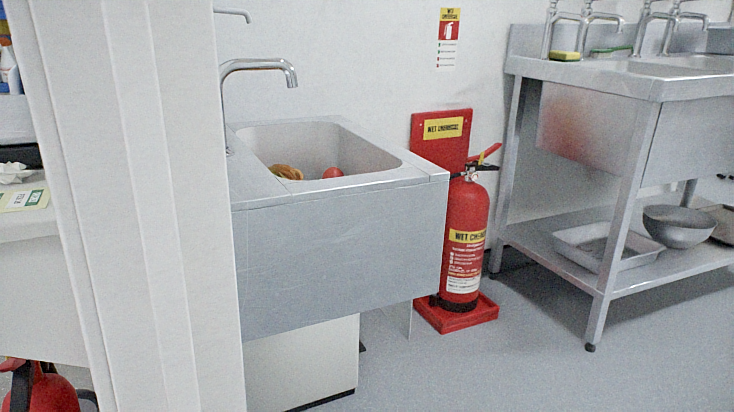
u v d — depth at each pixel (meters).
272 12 1.388
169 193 0.437
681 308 1.937
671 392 1.519
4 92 2.814
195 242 0.477
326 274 0.679
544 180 2.100
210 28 0.416
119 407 0.506
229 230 0.487
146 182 0.425
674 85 1.311
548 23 1.710
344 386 1.427
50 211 0.524
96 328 0.478
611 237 1.527
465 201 1.656
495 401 1.460
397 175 0.689
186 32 0.409
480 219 1.681
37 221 0.503
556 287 2.050
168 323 0.481
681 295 2.023
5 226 0.493
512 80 1.836
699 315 1.897
